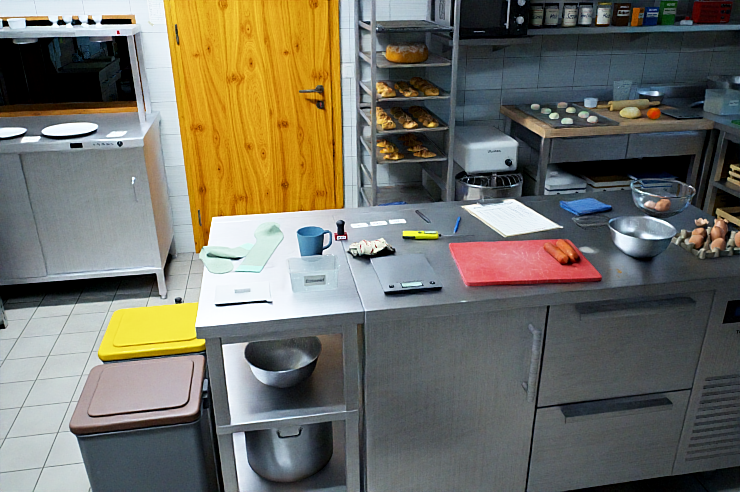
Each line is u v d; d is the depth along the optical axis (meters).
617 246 1.960
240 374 2.000
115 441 1.764
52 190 3.274
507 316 1.772
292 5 3.670
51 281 3.812
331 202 4.194
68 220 3.350
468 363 1.813
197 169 3.950
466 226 2.207
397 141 3.966
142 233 3.449
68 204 3.317
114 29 3.282
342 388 1.931
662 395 1.997
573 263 1.895
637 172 4.028
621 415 1.953
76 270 3.465
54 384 2.865
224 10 3.617
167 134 3.864
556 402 1.930
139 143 3.201
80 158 3.235
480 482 2.007
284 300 1.722
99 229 3.398
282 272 1.881
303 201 4.157
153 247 3.464
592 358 1.887
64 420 2.636
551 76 4.150
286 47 3.756
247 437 2.046
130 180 3.324
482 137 3.762
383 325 1.711
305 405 1.856
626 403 1.976
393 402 1.820
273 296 1.744
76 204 3.324
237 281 1.828
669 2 3.862
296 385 1.946
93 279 3.834
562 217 2.282
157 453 1.807
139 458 1.803
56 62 5.759
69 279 3.450
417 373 1.795
